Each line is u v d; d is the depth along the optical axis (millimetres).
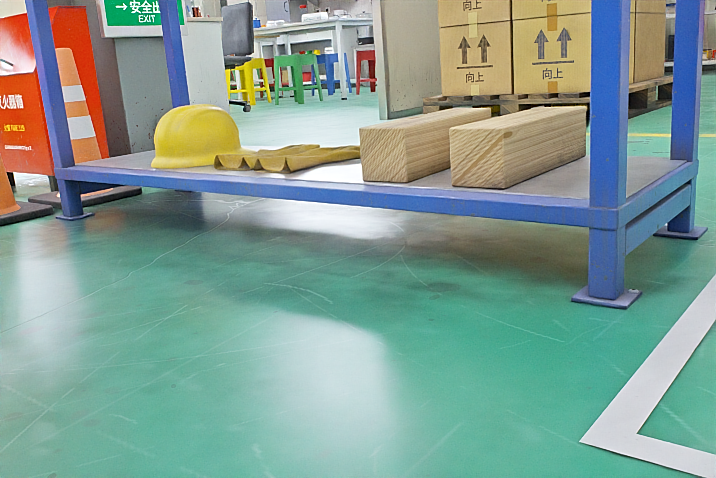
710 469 594
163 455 684
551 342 878
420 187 1198
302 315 1037
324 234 1514
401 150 1225
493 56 3413
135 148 2541
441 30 3555
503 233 1414
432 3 4416
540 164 1217
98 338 1005
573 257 1221
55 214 1970
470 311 1003
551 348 861
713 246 1224
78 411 787
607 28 901
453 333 929
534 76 3309
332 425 717
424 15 4358
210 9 10788
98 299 1182
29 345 997
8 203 1931
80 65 2358
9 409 804
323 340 938
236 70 7456
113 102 2738
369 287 1141
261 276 1244
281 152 1639
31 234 1732
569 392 749
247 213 1791
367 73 9718
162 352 937
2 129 2465
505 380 787
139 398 808
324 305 1072
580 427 679
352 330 965
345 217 1663
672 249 1225
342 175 1376
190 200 2031
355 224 1585
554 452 640
